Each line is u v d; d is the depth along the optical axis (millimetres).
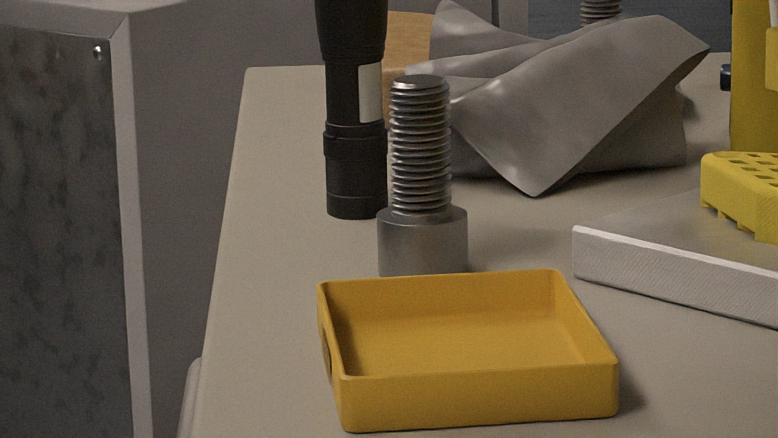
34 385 1511
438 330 629
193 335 1458
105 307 1443
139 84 1383
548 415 556
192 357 1461
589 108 794
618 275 668
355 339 623
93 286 1447
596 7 970
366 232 744
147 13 1379
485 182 810
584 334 595
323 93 981
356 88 749
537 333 624
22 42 1438
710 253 643
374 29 744
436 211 681
